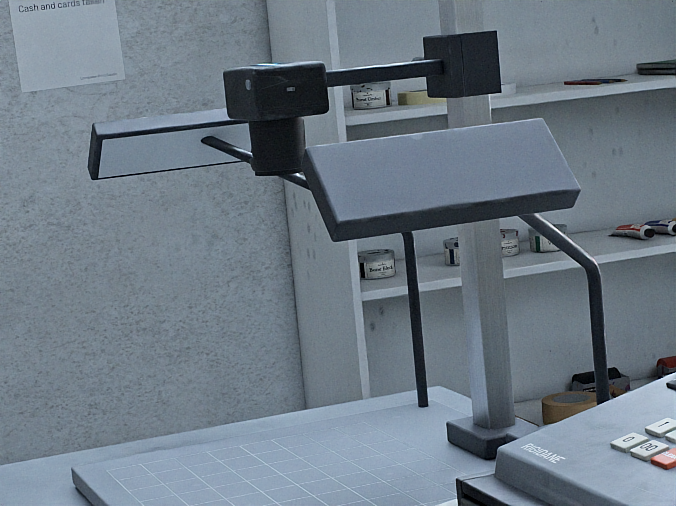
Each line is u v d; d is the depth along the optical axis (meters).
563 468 1.179
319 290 3.332
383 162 1.589
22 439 3.305
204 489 2.128
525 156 1.632
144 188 3.345
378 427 2.363
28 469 2.431
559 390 3.730
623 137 3.725
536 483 1.198
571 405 3.422
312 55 3.185
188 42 3.349
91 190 3.306
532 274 3.675
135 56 3.312
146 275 3.365
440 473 2.100
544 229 1.789
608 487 1.123
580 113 3.679
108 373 3.356
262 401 3.484
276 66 1.980
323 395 3.398
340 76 2.055
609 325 3.760
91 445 3.358
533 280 3.678
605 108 3.701
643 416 1.234
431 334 3.599
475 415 2.209
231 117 2.078
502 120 3.611
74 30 3.261
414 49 3.518
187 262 3.394
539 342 3.699
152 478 2.204
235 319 3.444
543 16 3.622
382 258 3.315
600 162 3.710
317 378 3.418
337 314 3.253
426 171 1.593
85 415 3.347
